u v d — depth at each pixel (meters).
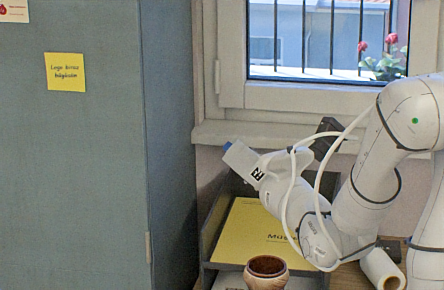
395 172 1.306
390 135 1.154
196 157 2.381
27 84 1.920
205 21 2.289
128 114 1.902
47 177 1.994
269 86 2.299
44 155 1.975
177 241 2.244
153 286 2.070
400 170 2.288
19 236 2.065
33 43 1.883
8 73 1.919
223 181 2.392
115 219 2.000
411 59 2.204
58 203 2.013
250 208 2.293
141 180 1.953
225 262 2.067
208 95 2.361
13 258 2.090
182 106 2.207
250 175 1.550
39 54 1.890
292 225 1.476
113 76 1.876
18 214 2.043
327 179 2.295
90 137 1.938
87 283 2.075
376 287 2.096
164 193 2.098
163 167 2.075
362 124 2.311
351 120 2.313
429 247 1.173
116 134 1.924
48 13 1.852
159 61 1.987
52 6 1.845
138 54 1.849
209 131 2.314
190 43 2.243
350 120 2.313
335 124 1.560
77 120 1.929
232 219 2.244
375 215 1.305
